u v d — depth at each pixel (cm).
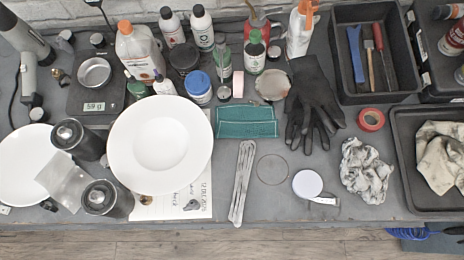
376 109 72.1
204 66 82.1
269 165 71.9
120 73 81.6
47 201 72.4
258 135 73.3
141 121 73.4
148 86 81.7
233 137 73.6
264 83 77.8
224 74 75.4
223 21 85.6
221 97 74.8
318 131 73.5
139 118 73.5
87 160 73.7
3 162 77.1
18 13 85.7
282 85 77.2
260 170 71.7
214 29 85.7
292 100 71.3
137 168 69.5
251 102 77.1
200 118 71.7
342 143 72.1
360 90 74.6
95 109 78.7
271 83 77.6
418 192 66.7
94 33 89.0
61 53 87.7
